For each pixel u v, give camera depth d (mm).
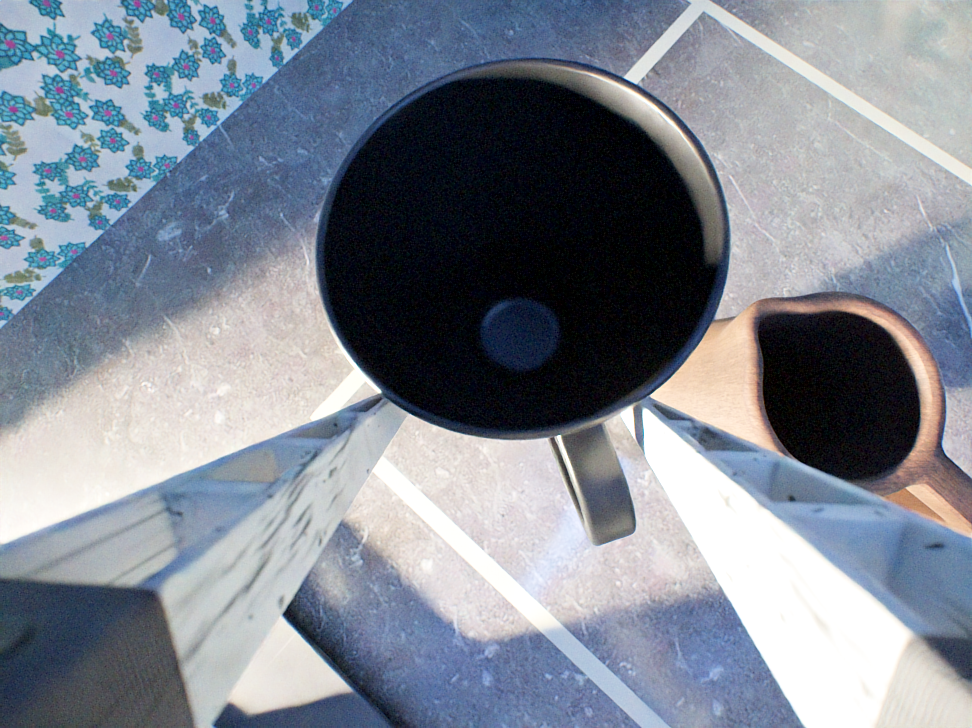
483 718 319
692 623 328
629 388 79
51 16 280
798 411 280
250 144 413
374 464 79
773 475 58
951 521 187
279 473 64
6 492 356
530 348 167
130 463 359
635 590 333
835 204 389
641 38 426
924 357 189
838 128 403
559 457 130
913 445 187
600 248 128
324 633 332
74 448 362
